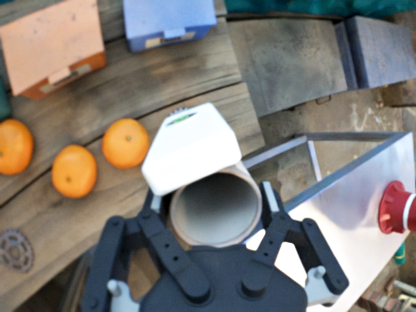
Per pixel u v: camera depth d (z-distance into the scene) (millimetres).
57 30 82
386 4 1051
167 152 98
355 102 1721
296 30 789
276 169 1278
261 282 91
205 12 225
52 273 144
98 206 210
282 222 139
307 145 1267
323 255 130
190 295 71
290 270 476
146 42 197
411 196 720
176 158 96
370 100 1872
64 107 145
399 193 747
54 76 100
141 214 93
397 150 767
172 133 128
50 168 147
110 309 55
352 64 1130
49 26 71
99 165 206
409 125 2549
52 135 138
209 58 301
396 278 3106
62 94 138
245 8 742
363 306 1704
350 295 695
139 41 185
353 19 967
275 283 102
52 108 130
